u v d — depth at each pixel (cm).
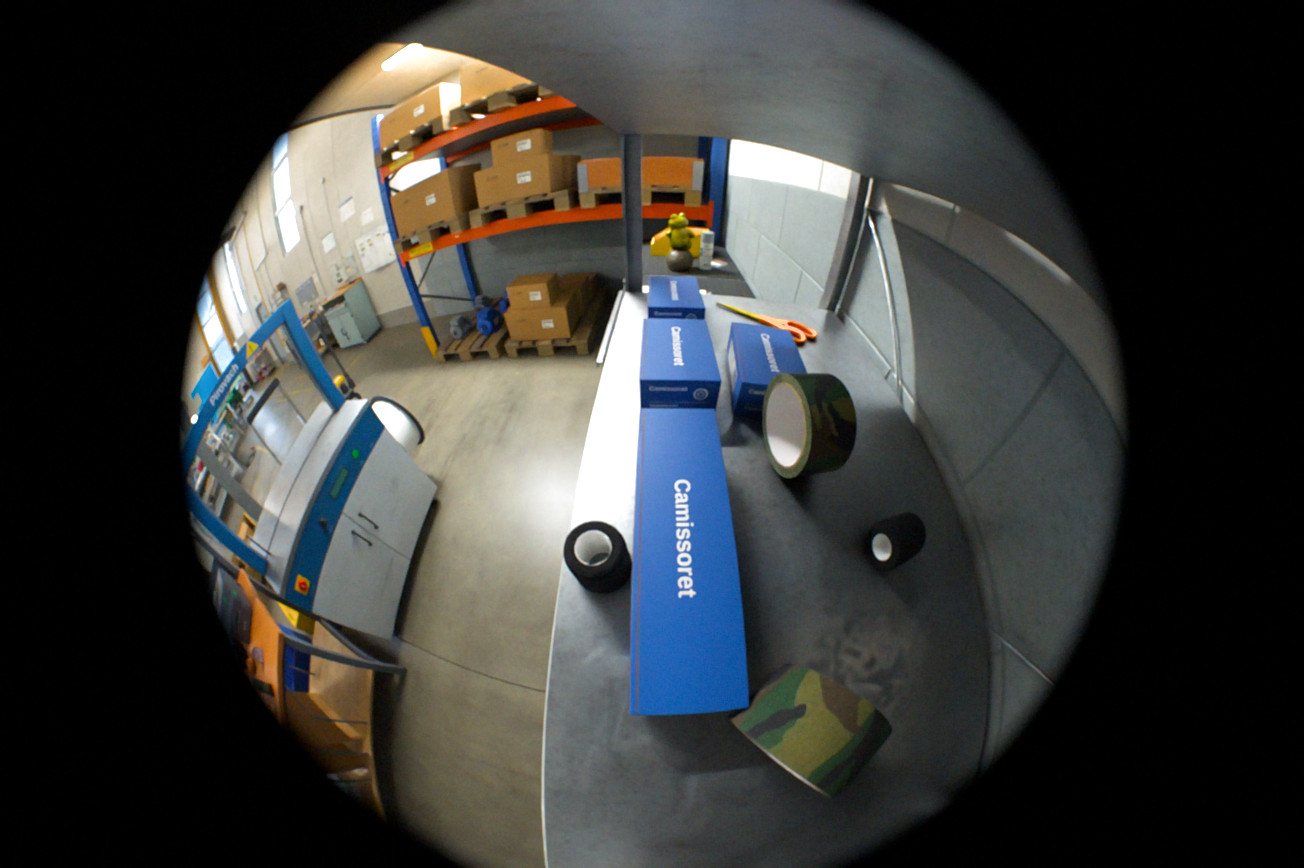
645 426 26.0
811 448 22.9
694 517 20.5
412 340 299.1
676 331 38.4
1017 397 16.2
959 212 18.2
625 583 22.7
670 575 17.7
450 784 43.7
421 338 299.5
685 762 12.5
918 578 20.5
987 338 20.3
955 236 20.9
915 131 6.2
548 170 141.7
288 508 53.7
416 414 208.4
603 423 34.3
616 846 5.9
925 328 32.7
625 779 11.4
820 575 22.4
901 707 12.1
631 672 13.6
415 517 129.6
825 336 49.6
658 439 25.1
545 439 192.3
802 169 60.8
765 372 33.0
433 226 153.5
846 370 42.7
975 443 23.8
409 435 137.6
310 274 220.4
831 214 53.6
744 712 11.7
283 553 41.4
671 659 14.2
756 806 8.7
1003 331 17.2
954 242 21.6
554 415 206.8
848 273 52.9
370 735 37.1
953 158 6.2
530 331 241.6
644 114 20.1
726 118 19.6
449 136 106.1
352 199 166.1
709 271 141.1
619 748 13.4
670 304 44.0
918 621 17.5
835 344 48.0
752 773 11.2
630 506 27.5
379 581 92.4
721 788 10.5
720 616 15.9
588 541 21.8
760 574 23.0
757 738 9.1
